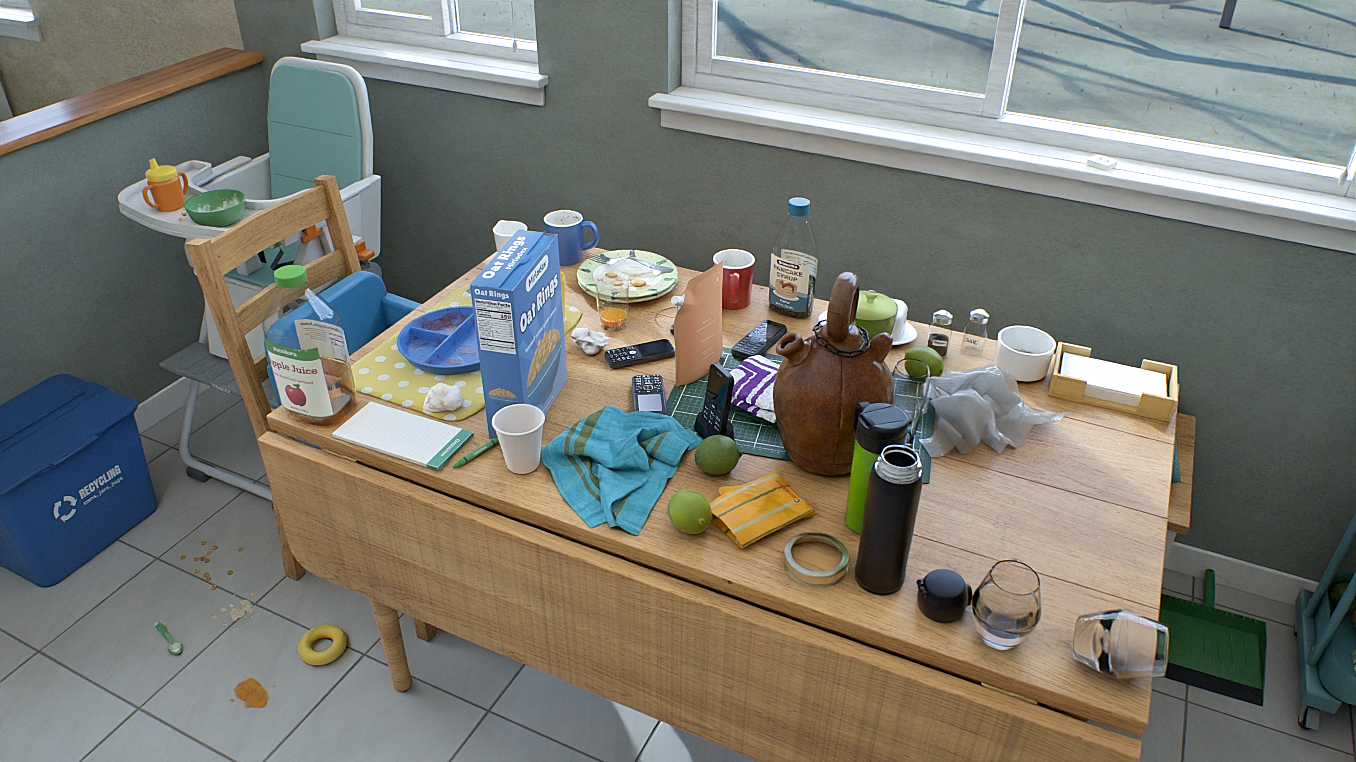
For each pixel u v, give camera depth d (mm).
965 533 1409
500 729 1995
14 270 2360
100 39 3159
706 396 1578
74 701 2031
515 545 1456
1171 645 2180
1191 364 2115
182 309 2856
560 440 1543
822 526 1421
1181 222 1975
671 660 1431
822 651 1277
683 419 1633
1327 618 2001
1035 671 1202
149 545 2429
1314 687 1938
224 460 2716
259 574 2353
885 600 1300
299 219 2074
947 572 1280
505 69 2510
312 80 2449
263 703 2036
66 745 1940
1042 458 1555
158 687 2067
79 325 2561
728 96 2335
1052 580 1331
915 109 2176
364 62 2697
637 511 1434
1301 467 2118
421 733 1984
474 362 1725
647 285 1988
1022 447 1579
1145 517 1439
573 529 1424
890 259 2311
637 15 2278
